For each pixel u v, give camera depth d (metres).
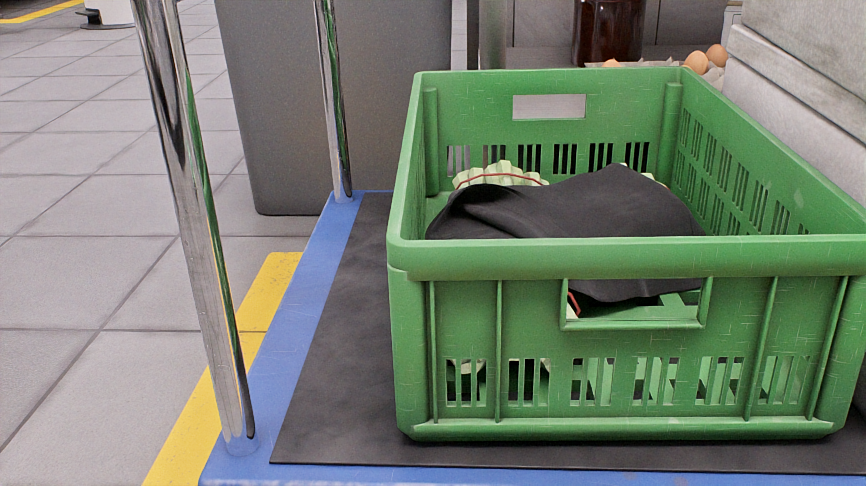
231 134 1.813
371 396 0.612
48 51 2.796
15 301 1.108
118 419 0.857
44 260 1.228
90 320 1.054
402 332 0.508
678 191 0.906
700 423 0.536
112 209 1.413
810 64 0.651
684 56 1.441
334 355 0.666
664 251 0.475
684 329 0.509
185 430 0.836
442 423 0.543
